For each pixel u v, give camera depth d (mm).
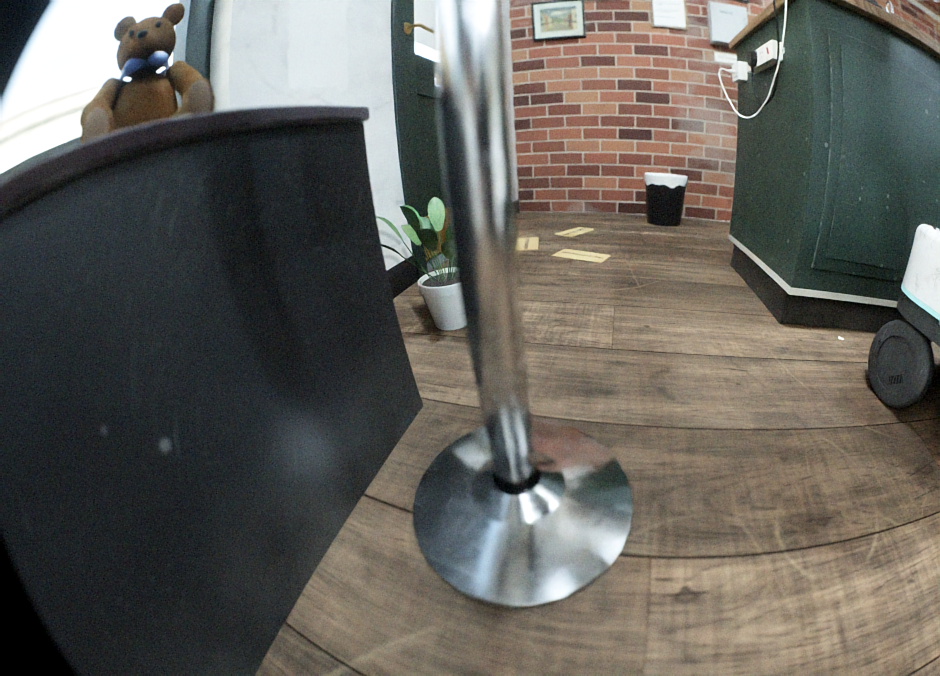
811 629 184
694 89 1705
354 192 365
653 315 859
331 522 328
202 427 177
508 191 219
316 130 280
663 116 1846
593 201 2230
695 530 343
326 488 330
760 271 924
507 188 217
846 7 321
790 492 358
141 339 122
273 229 253
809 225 626
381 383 456
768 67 651
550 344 756
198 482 161
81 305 65
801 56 476
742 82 862
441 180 1392
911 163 440
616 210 2226
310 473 307
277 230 259
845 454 386
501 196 215
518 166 2212
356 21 599
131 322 112
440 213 812
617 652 224
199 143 148
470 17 149
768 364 633
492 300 244
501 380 278
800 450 420
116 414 92
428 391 617
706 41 1513
